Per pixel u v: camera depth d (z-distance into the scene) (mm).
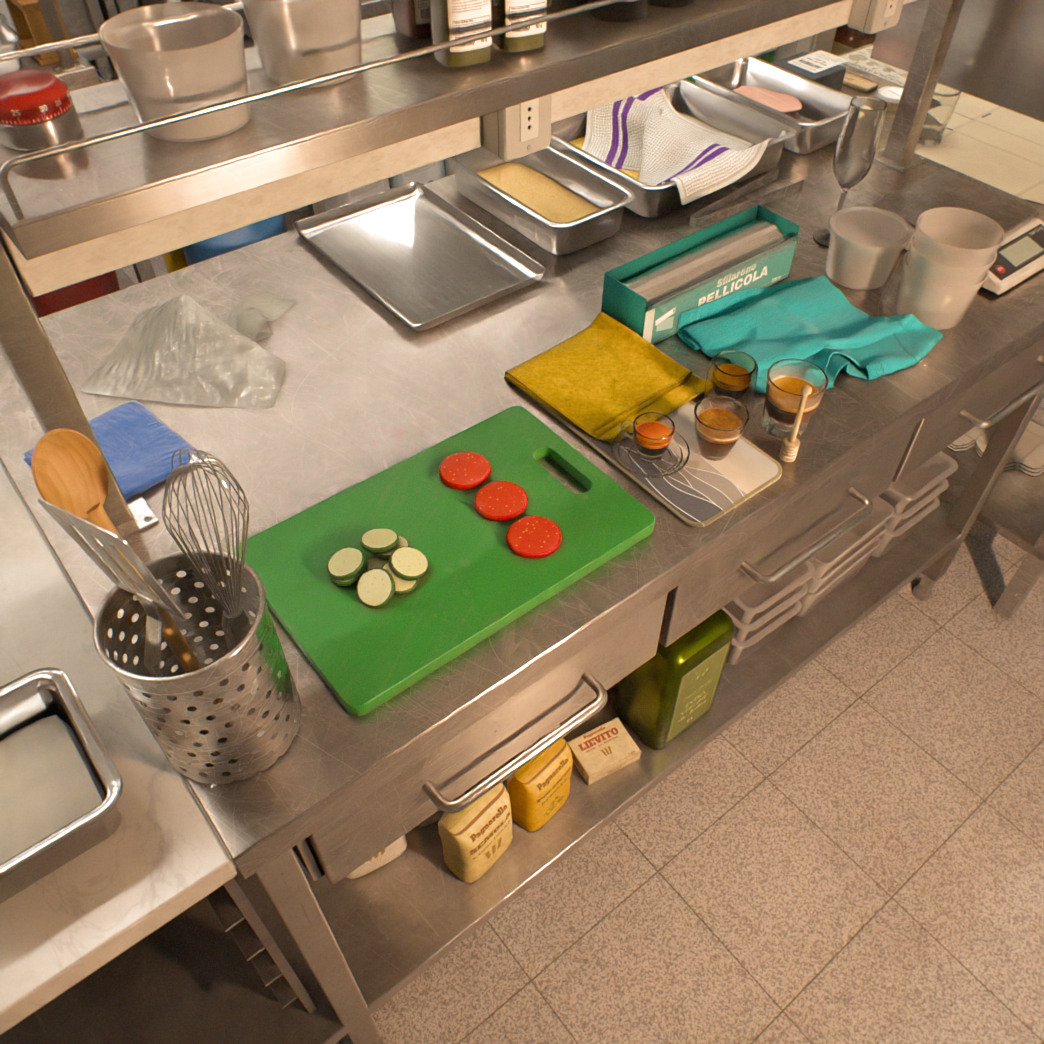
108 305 1293
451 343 1241
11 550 975
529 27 885
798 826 1713
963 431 1412
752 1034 1470
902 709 1890
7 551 974
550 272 1367
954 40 1569
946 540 1895
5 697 780
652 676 1411
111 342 1233
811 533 1236
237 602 741
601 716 1597
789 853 1677
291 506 1026
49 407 864
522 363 1197
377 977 1300
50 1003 1271
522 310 1297
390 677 850
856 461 1143
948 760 1811
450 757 927
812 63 1905
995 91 1555
